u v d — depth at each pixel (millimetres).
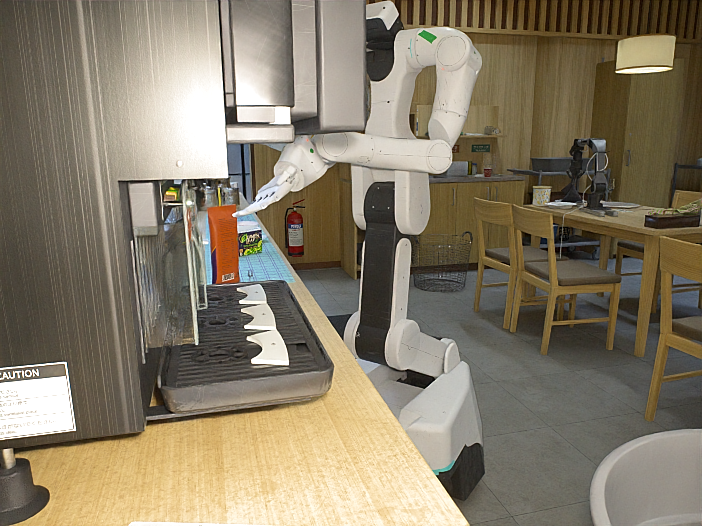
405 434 626
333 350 880
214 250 1184
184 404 507
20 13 401
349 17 499
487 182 4747
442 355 1887
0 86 407
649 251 2810
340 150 1253
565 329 3390
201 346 608
